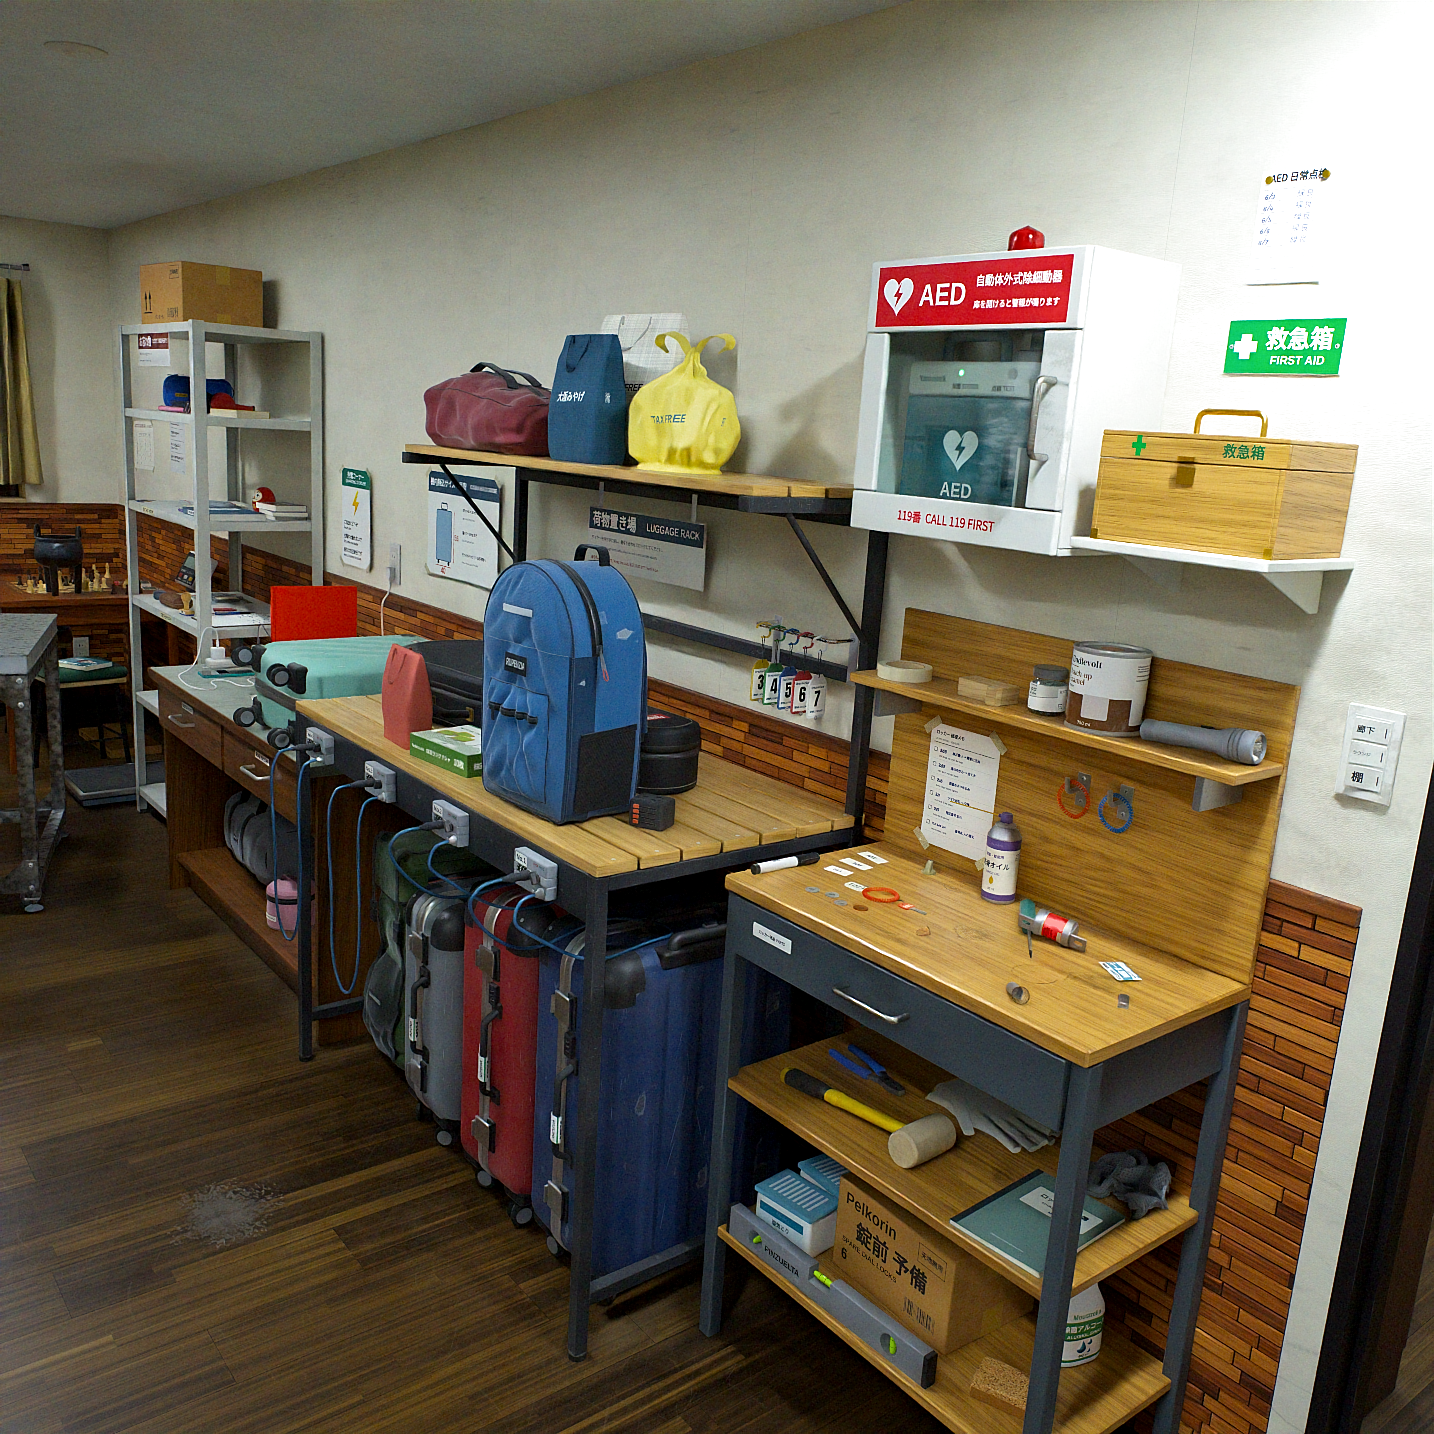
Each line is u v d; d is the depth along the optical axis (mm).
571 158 2915
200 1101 2888
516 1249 2449
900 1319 1998
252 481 4722
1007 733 2051
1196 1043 1734
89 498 6106
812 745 2447
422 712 2548
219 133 3551
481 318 3300
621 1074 2170
